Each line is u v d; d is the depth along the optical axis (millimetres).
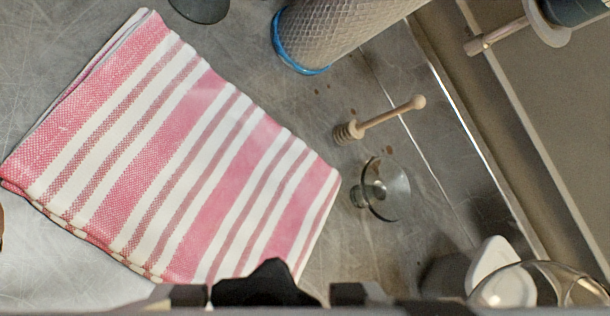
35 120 356
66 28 384
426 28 529
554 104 466
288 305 154
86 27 393
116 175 367
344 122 527
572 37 429
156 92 400
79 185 343
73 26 387
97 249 359
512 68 475
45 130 335
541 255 551
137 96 390
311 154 458
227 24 471
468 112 545
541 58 454
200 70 414
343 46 463
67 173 340
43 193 326
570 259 551
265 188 436
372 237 511
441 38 524
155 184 382
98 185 354
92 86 363
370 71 570
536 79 465
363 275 492
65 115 349
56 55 375
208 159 412
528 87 474
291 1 526
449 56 528
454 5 498
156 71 399
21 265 329
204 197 403
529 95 477
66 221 336
